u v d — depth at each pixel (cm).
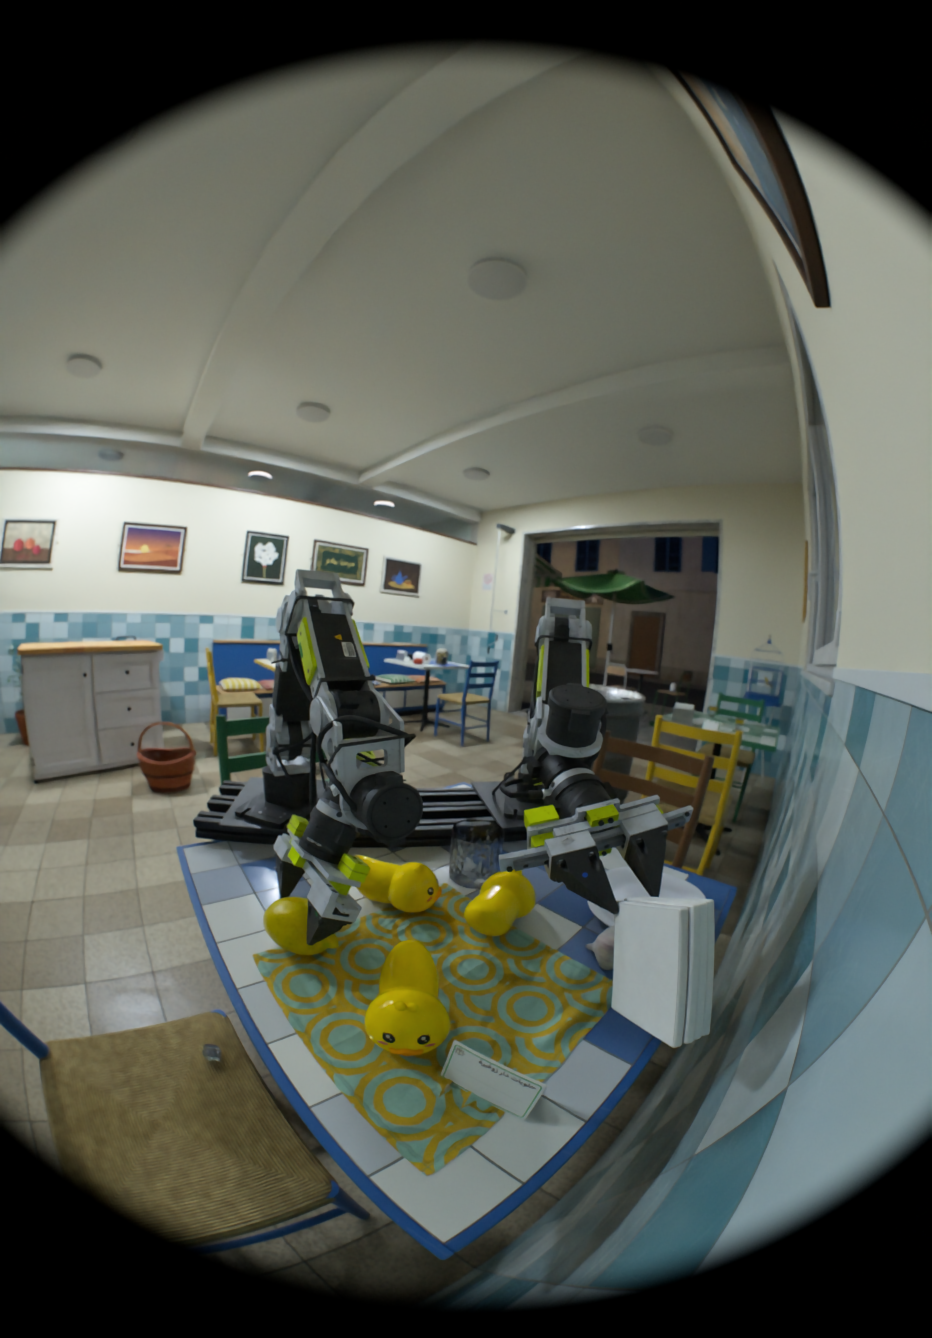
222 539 335.0
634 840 32.2
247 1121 24.0
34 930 63.1
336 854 39.4
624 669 562.3
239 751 288.0
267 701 353.4
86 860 111.8
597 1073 23.3
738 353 141.6
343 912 32.1
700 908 19.9
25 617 205.5
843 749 39.4
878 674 26.4
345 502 548.3
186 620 324.2
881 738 23.4
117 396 184.3
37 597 211.8
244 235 80.4
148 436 250.6
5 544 176.6
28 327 68.5
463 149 49.5
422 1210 8.9
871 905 14.2
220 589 344.0
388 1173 12.3
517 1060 25.6
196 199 48.7
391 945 41.8
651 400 202.8
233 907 42.6
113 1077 20.6
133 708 214.2
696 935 18.8
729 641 343.1
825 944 19.0
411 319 163.9
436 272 125.0
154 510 279.1
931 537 13.7
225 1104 25.6
